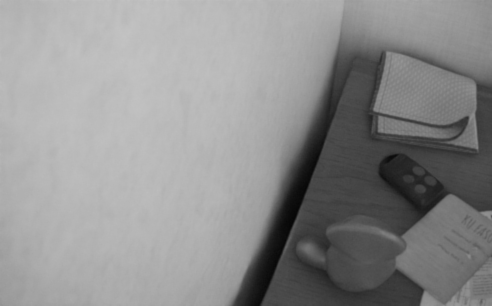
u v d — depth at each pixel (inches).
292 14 16.55
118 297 8.76
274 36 15.02
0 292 5.47
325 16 22.57
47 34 5.60
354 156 23.08
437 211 20.54
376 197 21.41
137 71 7.81
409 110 24.50
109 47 6.91
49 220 6.32
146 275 9.82
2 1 4.79
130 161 8.21
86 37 6.34
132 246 8.93
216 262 14.65
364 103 25.52
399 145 23.51
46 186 6.14
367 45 28.33
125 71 7.46
